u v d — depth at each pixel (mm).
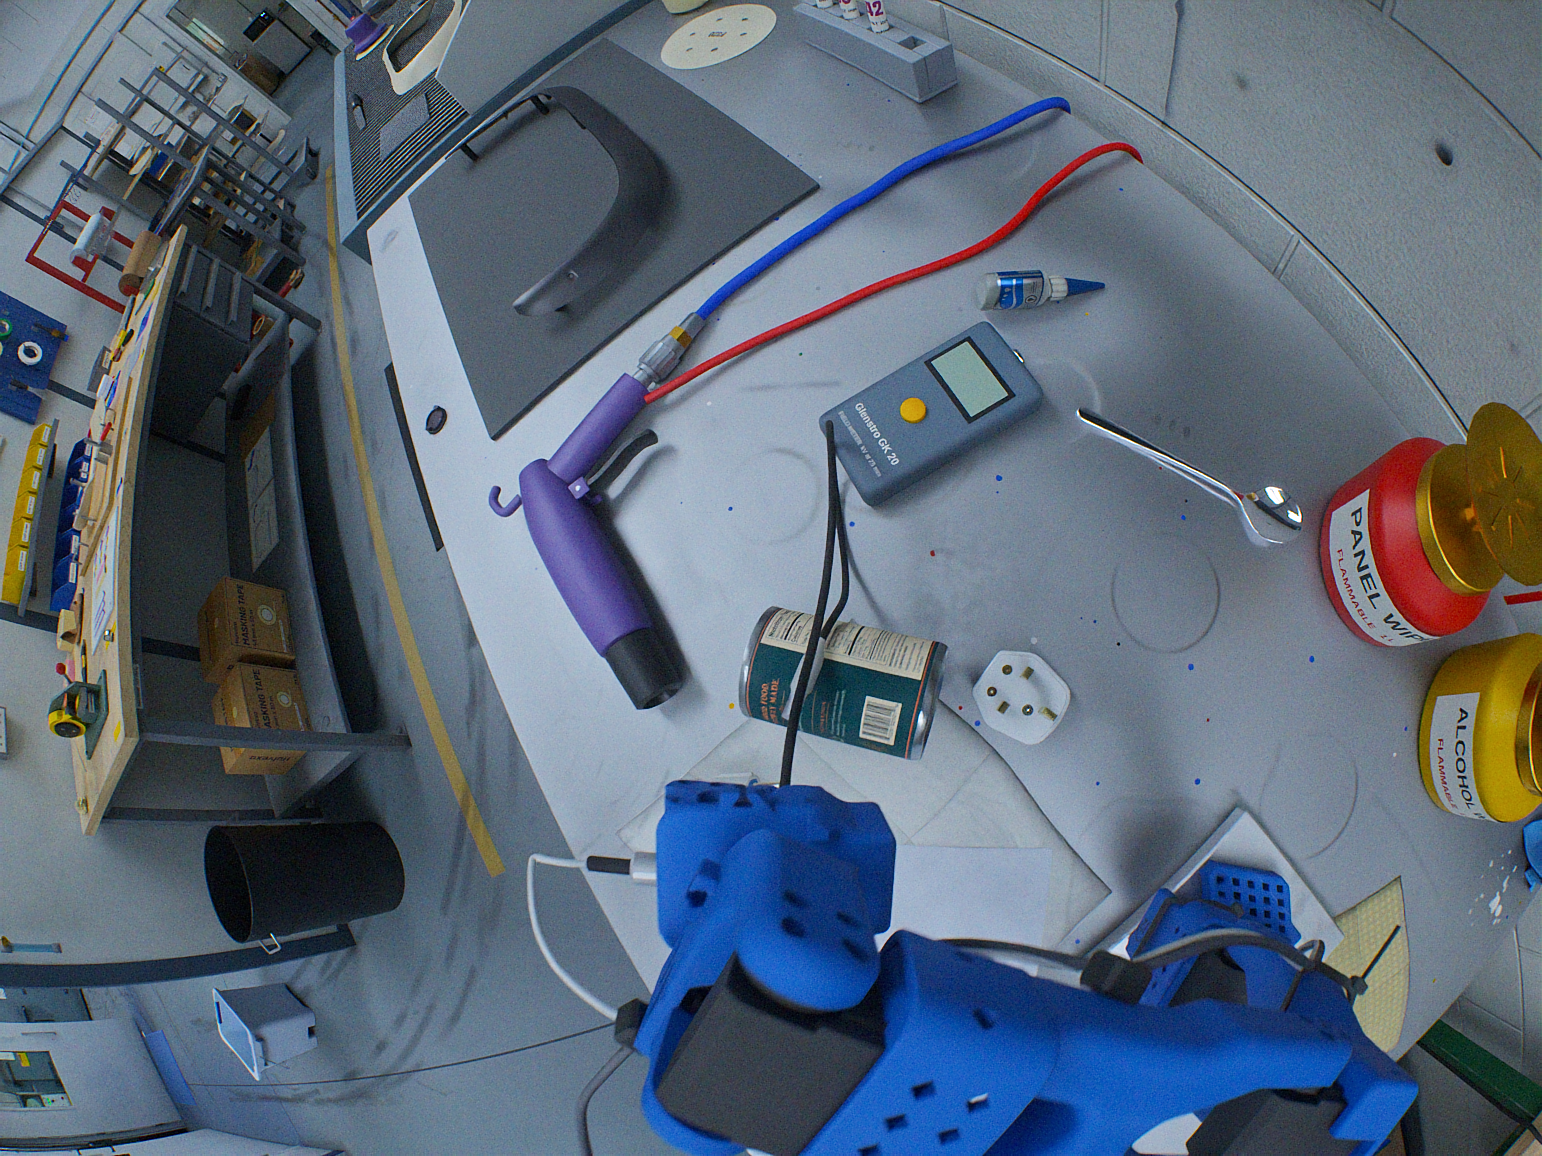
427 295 633
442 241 646
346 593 1866
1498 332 171
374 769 1647
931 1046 69
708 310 469
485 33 645
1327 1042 60
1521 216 108
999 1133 63
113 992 2460
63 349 1444
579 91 596
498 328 558
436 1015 1374
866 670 310
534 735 441
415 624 1708
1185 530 324
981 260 412
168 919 994
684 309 490
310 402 2273
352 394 2142
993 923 306
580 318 520
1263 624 292
